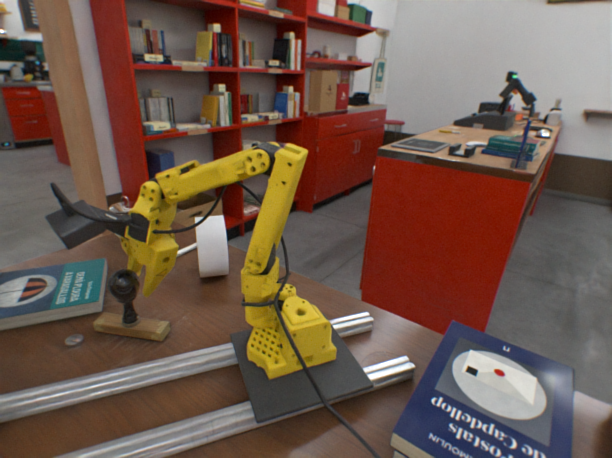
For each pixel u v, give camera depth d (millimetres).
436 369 411
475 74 4214
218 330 515
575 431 388
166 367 422
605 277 2452
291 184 361
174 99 2348
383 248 1852
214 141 2680
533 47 3822
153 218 404
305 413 396
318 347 402
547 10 3665
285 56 2688
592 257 2722
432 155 1584
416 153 1611
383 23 4338
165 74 2251
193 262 689
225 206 2838
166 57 1931
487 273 1576
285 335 394
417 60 4542
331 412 360
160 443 338
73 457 323
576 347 1799
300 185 3281
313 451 357
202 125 2247
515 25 3855
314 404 379
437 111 4587
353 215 3329
